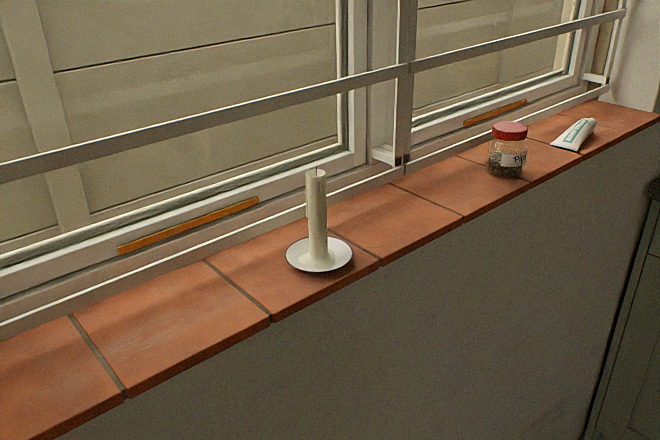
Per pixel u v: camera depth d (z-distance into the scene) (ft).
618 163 3.453
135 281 1.843
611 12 3.277
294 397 2.173
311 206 1.970
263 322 1.824
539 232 3.072
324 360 2.214
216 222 2.201
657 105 3.530
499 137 2.638
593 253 3.732
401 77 2.341
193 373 1.785
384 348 2.469
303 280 2.004
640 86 3.526
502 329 3.216
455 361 2.970
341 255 2.118
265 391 2.048
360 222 2.365
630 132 3.248
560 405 4.481
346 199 2.367
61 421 1.469
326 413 2.356
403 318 2.481
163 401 1.746
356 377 2.406
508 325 3.250
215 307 1.879
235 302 1.900
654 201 3.987
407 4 2.213
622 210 3.798
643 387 4.571
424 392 2.867
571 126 3.109
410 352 2.629
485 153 2.991
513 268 3.022
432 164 2.878
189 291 1.961
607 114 3.500
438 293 2.601
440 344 2.793
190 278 2.030
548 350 3.839
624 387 4.678
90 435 1.612
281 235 2.284
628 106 3.622
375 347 2.419
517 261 3.023
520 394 3.793
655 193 3.834
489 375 3.333
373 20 2.336
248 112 1.892
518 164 2.664
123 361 1.661
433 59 2.406
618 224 3.845
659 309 4.222
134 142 1.669
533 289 3.298
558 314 3.716
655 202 3.984
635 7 3.399
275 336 1.975
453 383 3.051
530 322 3.450
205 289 1.969
